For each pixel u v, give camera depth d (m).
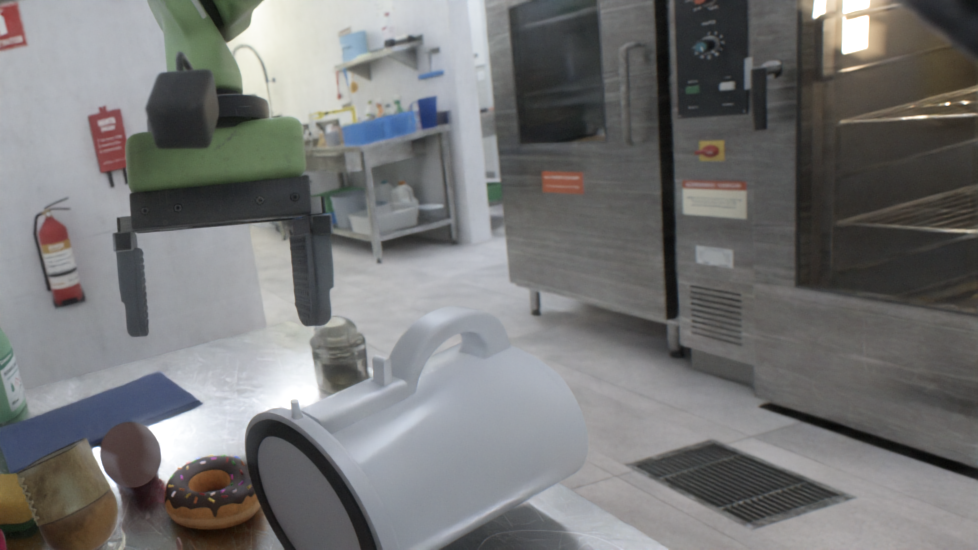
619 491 1.559
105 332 2.986
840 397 1.569
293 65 5.813
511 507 0.447
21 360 2.961
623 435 1.769
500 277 3.246
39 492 0.557
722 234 1.798
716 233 1.813
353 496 0.388
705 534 1.373
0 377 0.907
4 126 2.756
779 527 1.347
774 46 1.527
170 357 1.025
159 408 0.833
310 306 0.293
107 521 0.550
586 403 1.963
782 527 1.345
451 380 0.468
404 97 4.272
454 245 4.015
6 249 2.856
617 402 1.930
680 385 1.942
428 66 3.950
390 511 0.398
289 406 0.765
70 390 0.984
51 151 2.800
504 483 0.428
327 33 5.070
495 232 4.090
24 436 0.846
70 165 2.821
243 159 0.290
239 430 0.735
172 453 0.718
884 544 1.250
